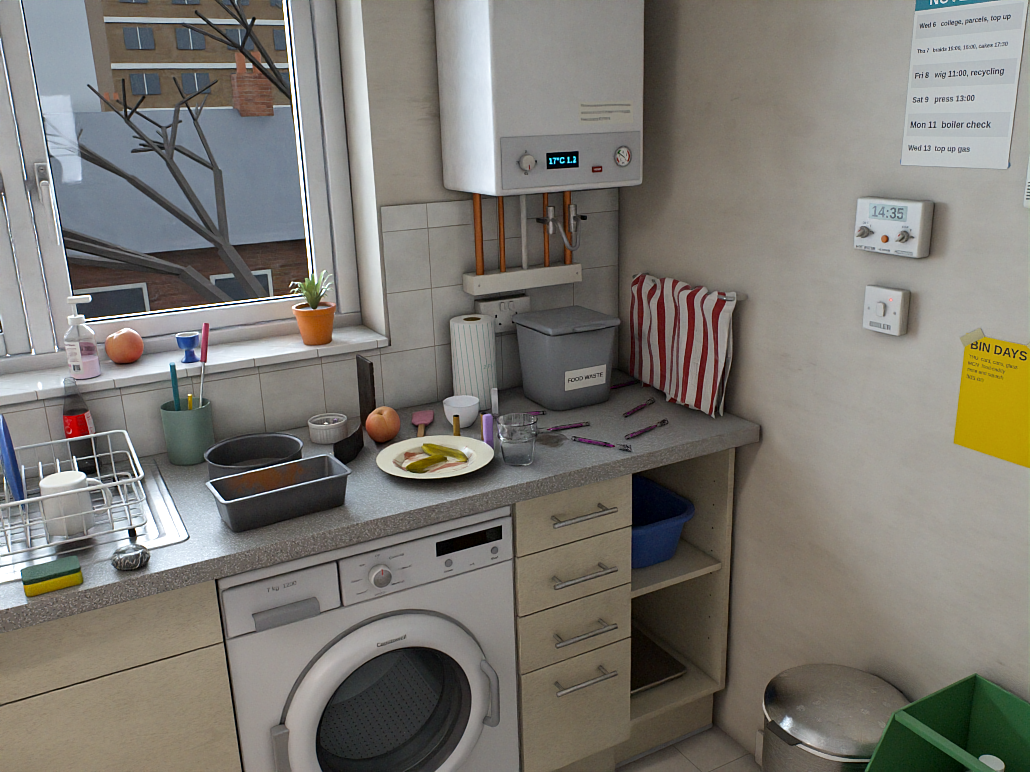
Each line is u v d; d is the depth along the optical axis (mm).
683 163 2216
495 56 1905
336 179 2268
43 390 1888
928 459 1729
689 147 2187
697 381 2173
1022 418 1545
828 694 1797
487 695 1912
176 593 1571
